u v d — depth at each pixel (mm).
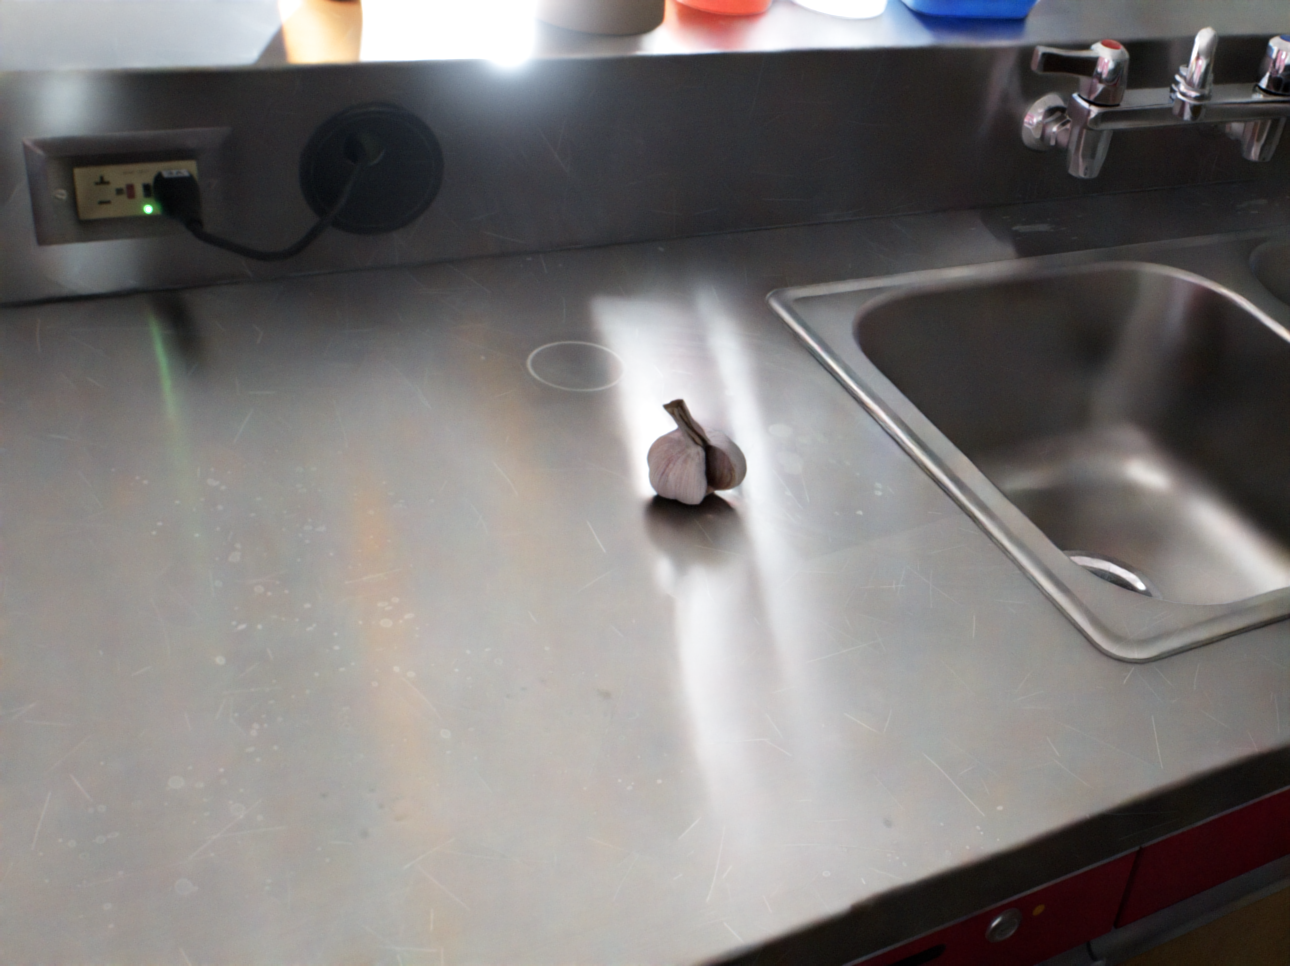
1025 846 825
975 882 815
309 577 872
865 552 993
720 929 739
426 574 893
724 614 918
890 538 1010
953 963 891
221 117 1028
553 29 1175
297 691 804
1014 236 1406
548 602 896
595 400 1066
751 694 870
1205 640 990
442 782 776
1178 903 1048
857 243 1332
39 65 963
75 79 968
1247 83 1479
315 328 1066
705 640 897
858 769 841
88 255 1027
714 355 1143
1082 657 954
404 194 1122
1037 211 1459
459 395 1038
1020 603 984
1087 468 1471
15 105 958
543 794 783
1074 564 1026
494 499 960
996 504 1062
